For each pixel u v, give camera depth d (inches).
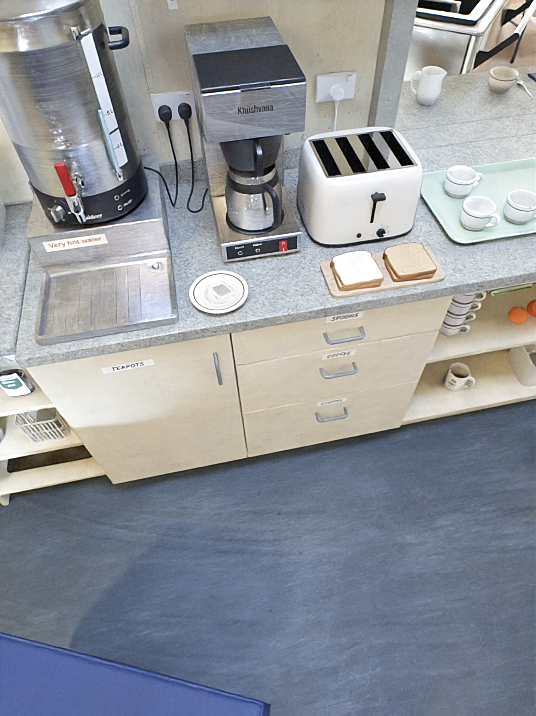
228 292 45.79
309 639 59.41
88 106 37.89
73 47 34.72
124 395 51.20
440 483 71.16
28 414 61.76
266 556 65.45
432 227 52.00
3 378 50.85
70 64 35.23
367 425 69.25
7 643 37.28
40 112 36.85
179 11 44.76
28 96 35.88
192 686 35.44
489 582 62.88
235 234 47.60
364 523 67.86
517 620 60.17
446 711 54.81
